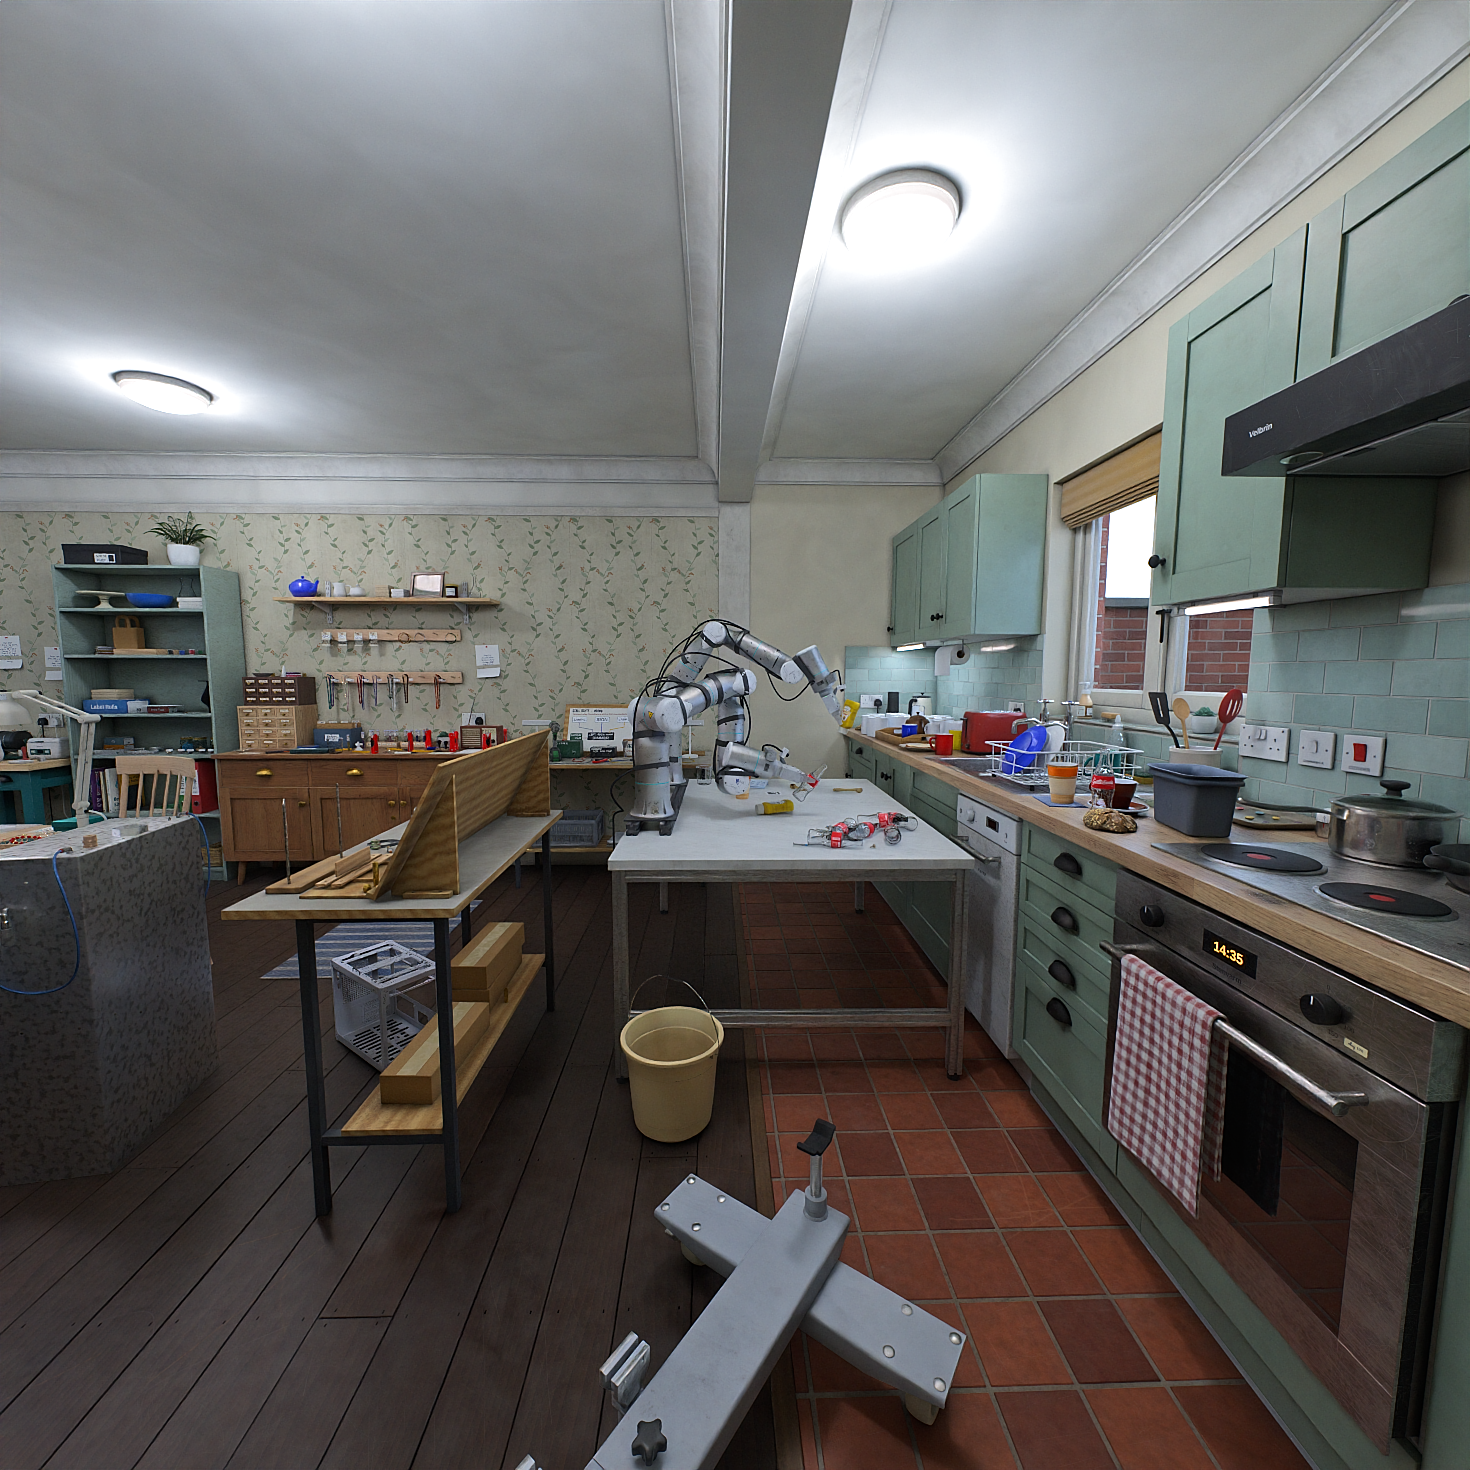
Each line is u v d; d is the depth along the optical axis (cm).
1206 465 149.2
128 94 145.5
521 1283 132.2
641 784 222.7
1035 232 190.7
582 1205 151.5
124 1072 166.2
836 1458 102.8
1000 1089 194.0
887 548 408.8
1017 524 280.5
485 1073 201.5
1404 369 92.8
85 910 154.9
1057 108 148.9
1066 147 159.9
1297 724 159.4
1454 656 125.4
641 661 411.2
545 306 229.4
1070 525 273.1
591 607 406.9
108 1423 107.5
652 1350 119.1
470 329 244.8
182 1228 145.2
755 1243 119.3
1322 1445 100.0
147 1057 174.3
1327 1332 88.1
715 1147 170.2
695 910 340.2
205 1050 198.5
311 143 158.9
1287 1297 94.3
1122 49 134.8
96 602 391.5
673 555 405.2
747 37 108.4
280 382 289.6
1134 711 238.8
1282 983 95.0
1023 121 152.4
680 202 177.6
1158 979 113.0
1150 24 129.6
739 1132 175.7
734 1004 243.7
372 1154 167.6
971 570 283.6
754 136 128.4
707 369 269.5
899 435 353.4
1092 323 235.2
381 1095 155.2
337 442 364.9
